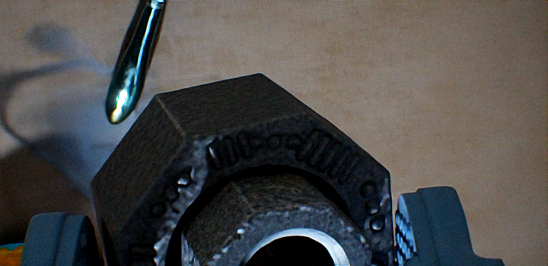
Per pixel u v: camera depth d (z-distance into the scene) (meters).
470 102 0.513
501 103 0.514
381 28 0.498
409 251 0.186
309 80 0.503
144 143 0.197
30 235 0.191
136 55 0.474
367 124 0.512
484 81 0.510
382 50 0.501
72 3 0.482
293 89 0.503
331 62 0.501
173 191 0.185
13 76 0.488
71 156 0.504
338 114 0.509
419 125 0.514
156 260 0.189
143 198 0.184
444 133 0.516
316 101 0.506
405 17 0.497
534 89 0.513
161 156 0.187
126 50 0.475
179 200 0.186
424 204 0.192
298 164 0.192
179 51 0.493
